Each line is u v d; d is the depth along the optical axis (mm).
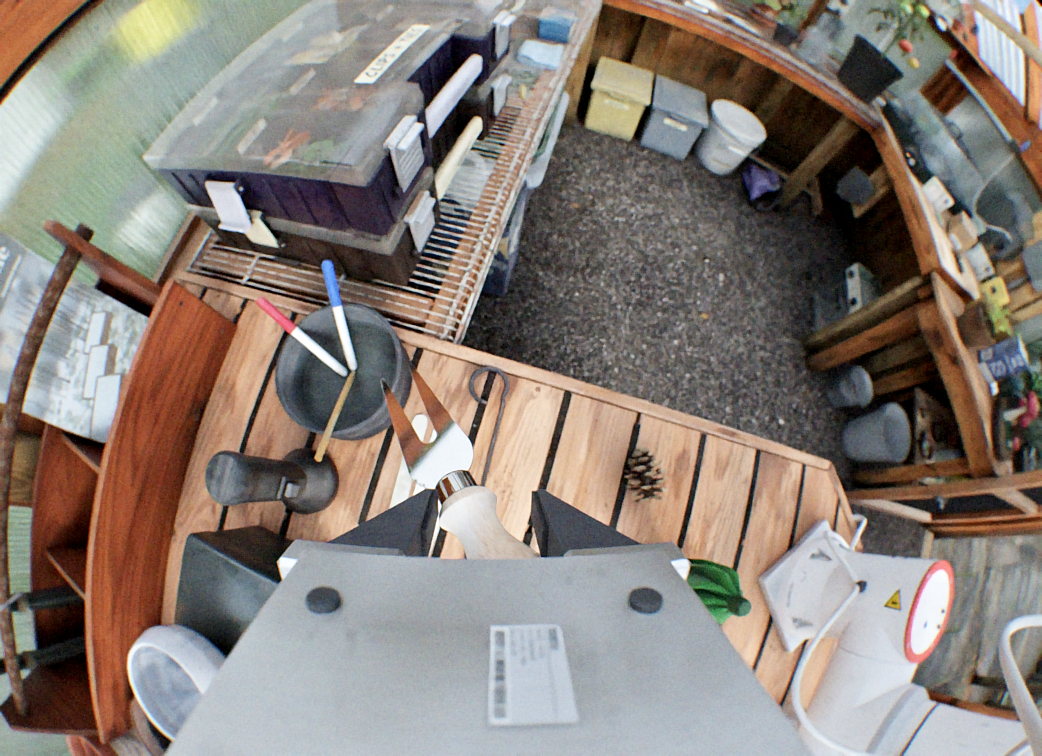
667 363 1348
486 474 433
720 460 457
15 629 164
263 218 372
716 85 1475
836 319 1373
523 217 1450
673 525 434
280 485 313
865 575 286
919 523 1255
